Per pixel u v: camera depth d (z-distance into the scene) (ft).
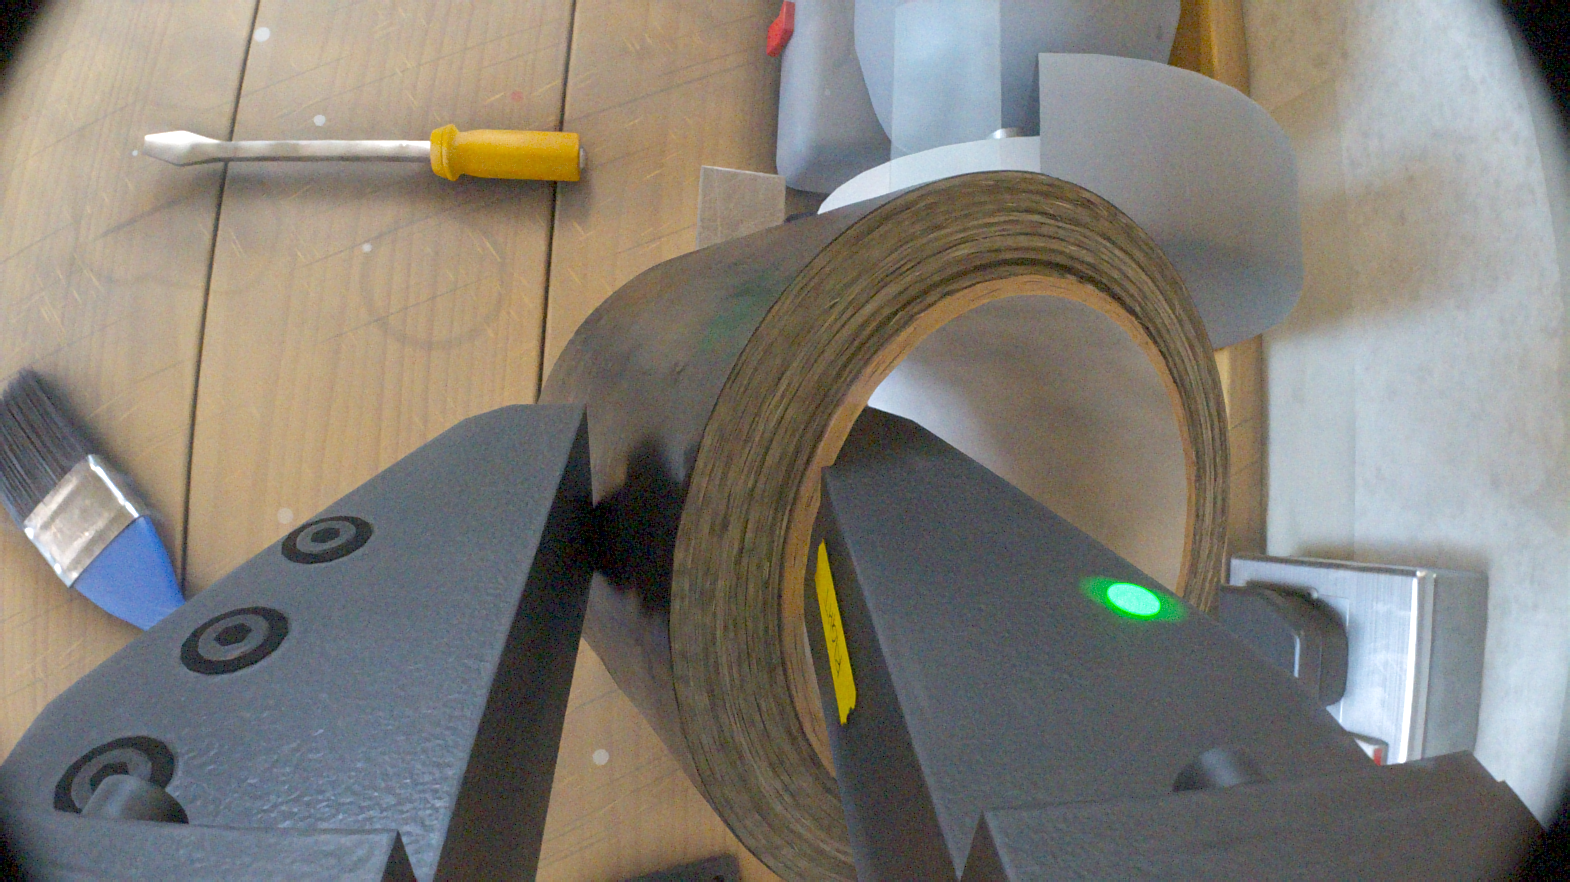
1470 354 0.769
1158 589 0.222
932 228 0.302
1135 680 0.185
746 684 0.287
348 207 1.130
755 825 0.298
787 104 1.163
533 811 0.214
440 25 1.169
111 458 1.040
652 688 0.296
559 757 1.159
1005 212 0.319
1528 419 0.696
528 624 0.214
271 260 1.103
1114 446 0.435
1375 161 0.896
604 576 0.339
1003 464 0.523
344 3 1.138
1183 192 0.590
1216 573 0.437
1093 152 0.589
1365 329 0.915
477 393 1.160
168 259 1.069
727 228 0.910
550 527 0.248
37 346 1.019
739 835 0.294
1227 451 0.425
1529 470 0.693
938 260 0.304
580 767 1.165
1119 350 0.380
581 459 0.317
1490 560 0.733
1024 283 0.322
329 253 1.122
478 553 0.223
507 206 1.181
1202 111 0.598
